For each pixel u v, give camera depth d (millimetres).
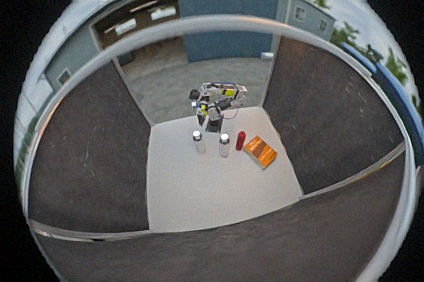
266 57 1984
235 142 942
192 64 3475
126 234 391
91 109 346
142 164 812
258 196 739
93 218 255
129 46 92
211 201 733
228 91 748
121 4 968
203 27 101
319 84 436
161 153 907
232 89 751
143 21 4609
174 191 764
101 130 421
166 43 5950
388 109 112
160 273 120
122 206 470
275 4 1824
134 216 543
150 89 2844
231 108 2318
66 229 108
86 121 316
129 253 204
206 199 740
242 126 1018
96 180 344
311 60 421
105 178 410
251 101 2425
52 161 129
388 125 126
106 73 419
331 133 445
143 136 880
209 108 876
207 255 217
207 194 756
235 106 2346
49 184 100
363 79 188
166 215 682
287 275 74
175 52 4435
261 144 866
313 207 338
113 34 4278
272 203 710
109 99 484
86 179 286
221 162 864
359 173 272
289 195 726
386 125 136
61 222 100
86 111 313
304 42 399
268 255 148
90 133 344
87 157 317
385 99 110
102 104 419
